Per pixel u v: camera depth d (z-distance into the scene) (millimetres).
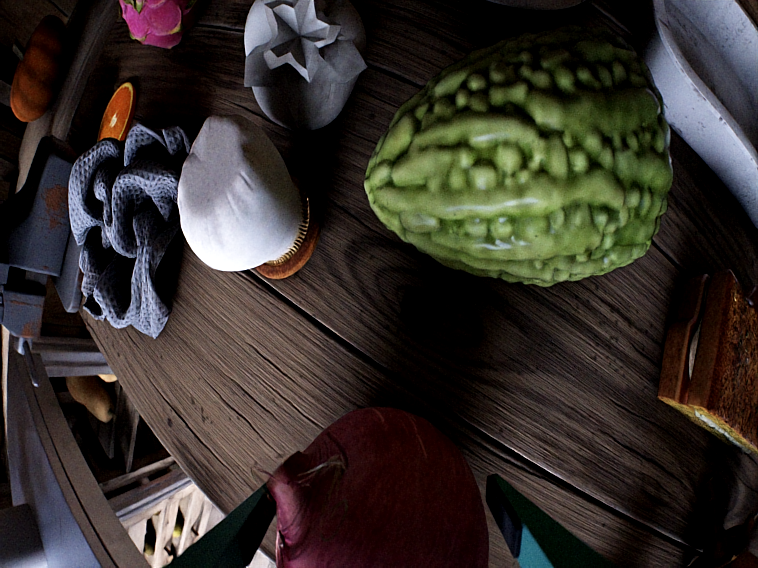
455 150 102
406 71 190
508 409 162
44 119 314
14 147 365
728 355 91
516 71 94
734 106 130
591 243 95
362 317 181
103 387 647
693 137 134
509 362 164
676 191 149
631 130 78
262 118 206
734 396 89
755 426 82
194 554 65
